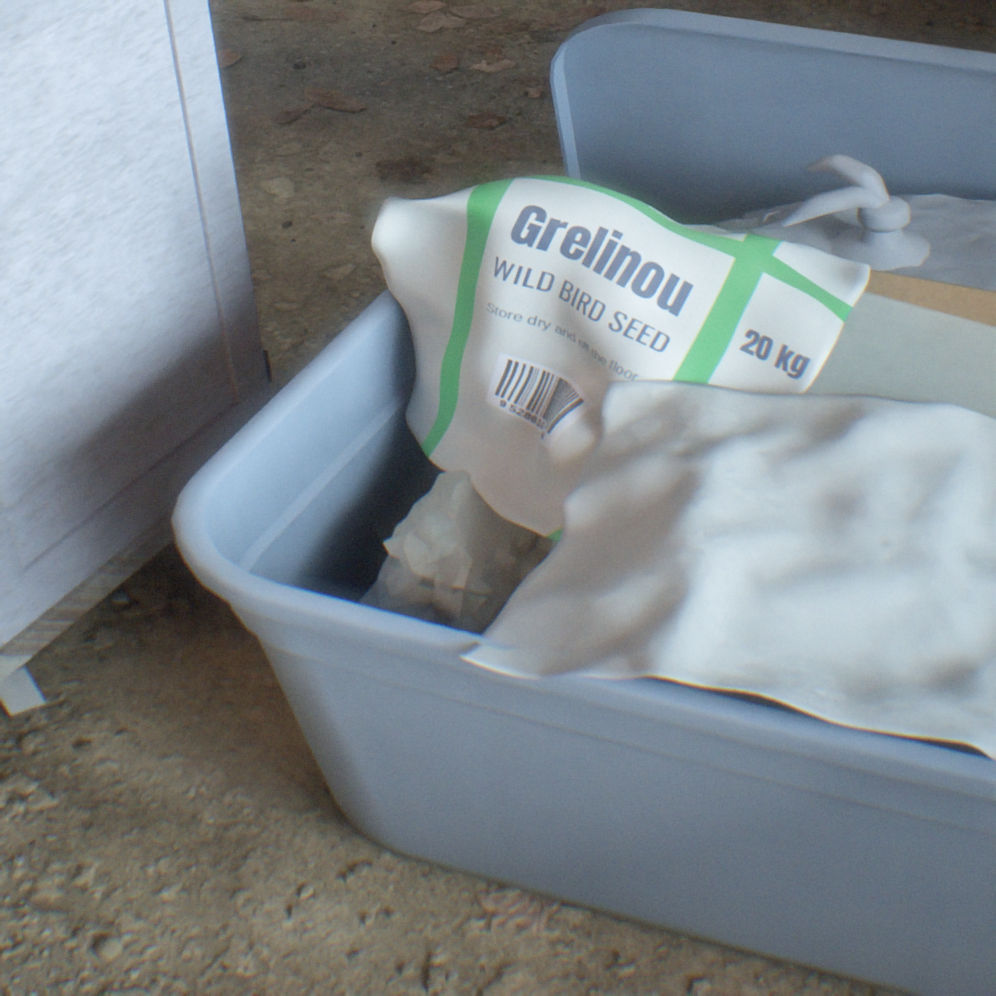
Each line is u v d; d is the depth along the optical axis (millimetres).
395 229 1601
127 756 1744
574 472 1502
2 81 1535
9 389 1645
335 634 1358
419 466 1751
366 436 1666
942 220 1976
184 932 1562
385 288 2418
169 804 1690
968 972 1401
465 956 1532
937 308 1611
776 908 1437
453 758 1461
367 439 1664
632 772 1378
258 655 1857
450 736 1440
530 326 1568
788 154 2141
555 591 1347
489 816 1503
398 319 1692
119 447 1799
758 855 1393
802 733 1231
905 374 1619
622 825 1436
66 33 1582
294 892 1597
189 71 1719
